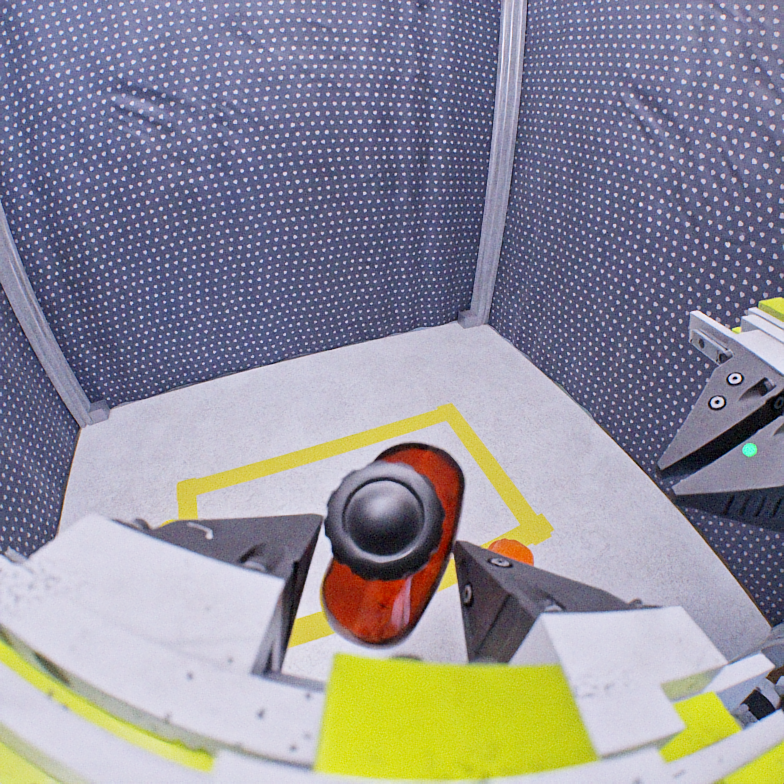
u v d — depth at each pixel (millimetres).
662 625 52
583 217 568
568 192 581
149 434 637
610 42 336
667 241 427
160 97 381
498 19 460
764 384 88
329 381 769
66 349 561
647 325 515
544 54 458
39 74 241
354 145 578
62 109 303
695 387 452
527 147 621
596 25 336
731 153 271
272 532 85
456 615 414
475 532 508
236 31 354
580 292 641
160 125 413
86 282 508
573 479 577
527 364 831
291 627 75
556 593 73
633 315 542
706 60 227
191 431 648
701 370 435
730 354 109
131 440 622
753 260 305
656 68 300
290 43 402
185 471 575
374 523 85
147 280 576
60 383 559
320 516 116
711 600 373
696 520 476
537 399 736
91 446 601
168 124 419
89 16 225
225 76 401
